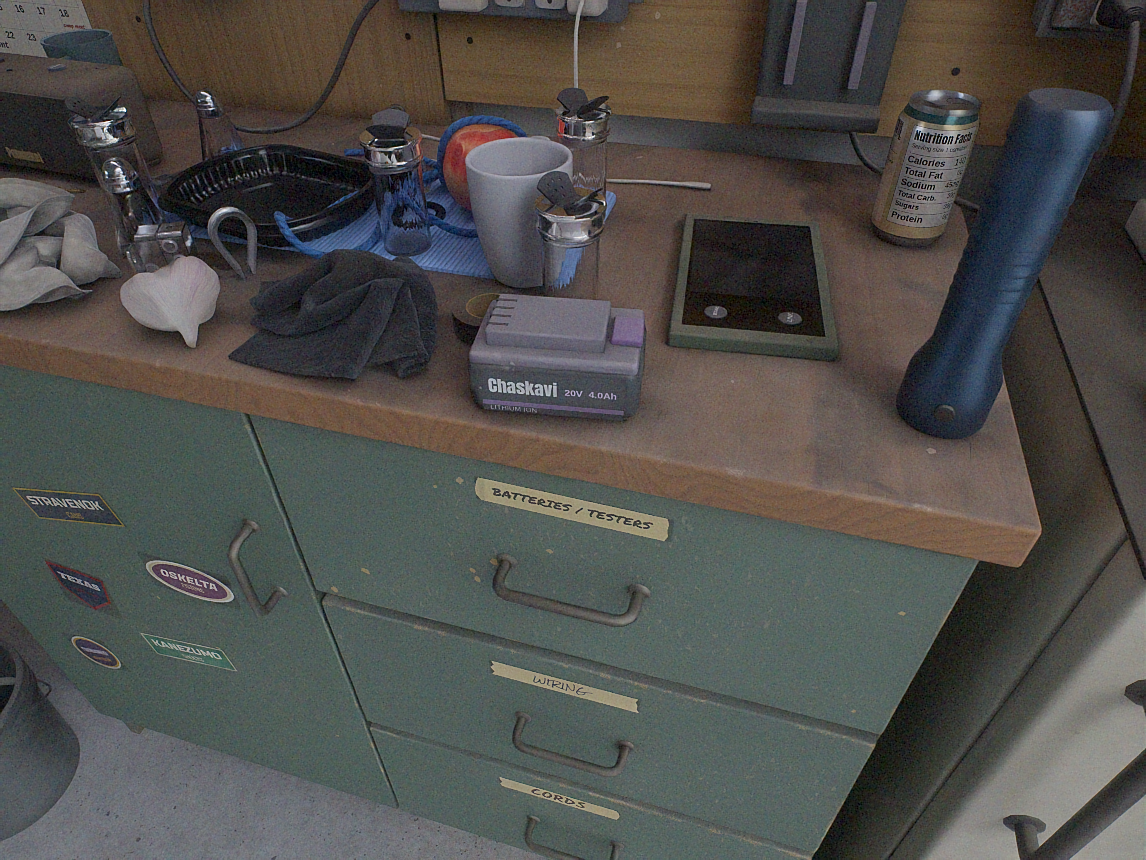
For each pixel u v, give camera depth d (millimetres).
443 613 685
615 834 901
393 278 560
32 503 781
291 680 885
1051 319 589
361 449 565
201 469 647
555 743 790
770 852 809
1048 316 604
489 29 851
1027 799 560
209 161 766
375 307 535
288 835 1145
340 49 918
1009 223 392
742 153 897
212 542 725
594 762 792
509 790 908
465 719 816
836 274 641
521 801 919
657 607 585
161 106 1011
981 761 573
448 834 1143
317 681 865
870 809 859
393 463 565
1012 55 725
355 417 528
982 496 440
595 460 486
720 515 499
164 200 698
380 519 617
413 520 605
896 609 508
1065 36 660
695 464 465
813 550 495
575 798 866
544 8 787
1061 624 496
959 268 429
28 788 1128
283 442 588
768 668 594
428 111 936
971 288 423
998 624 589
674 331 554
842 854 951
